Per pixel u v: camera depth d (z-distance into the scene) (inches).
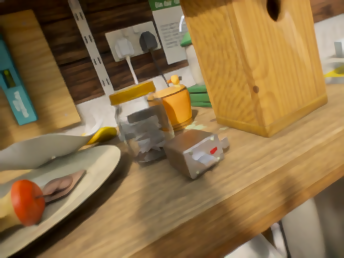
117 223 6.51
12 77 19.26
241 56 8.27
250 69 8.09
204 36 10.18
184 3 10.68
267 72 8.43
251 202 6.44
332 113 8.98
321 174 7.44
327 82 17.64
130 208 7.07
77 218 7.52
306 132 8.15
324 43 33.61
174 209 6.30
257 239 25.38
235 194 6.20
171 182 7.85
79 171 11.47
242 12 7.75
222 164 7.92
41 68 20.00
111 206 7.57
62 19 21.18
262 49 8.26
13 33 18.99
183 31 25.19
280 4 8.91
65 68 21.32
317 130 8.02
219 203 6.04
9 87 18.33
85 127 22.44
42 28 20.30
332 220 19.03
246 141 9.11
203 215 5.88
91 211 7.67
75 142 12.97
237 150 8.60
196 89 17.59
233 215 6.24
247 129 9.87
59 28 20.80
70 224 7.29
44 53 19.98
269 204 6.70
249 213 6.45
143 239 5.52
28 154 11.74
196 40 11.04
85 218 7.35
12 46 19.05
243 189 6.29
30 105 18.55
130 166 10.60
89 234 6.43
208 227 5.97
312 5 32.11
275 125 8.79
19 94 18.25
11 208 7.04
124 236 5.86
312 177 7.29
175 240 5.64
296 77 9.19
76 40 21.42
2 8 19.06
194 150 7.49
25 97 18.39
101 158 11.46
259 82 8.28
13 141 19.73
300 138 7.87
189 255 5.84
